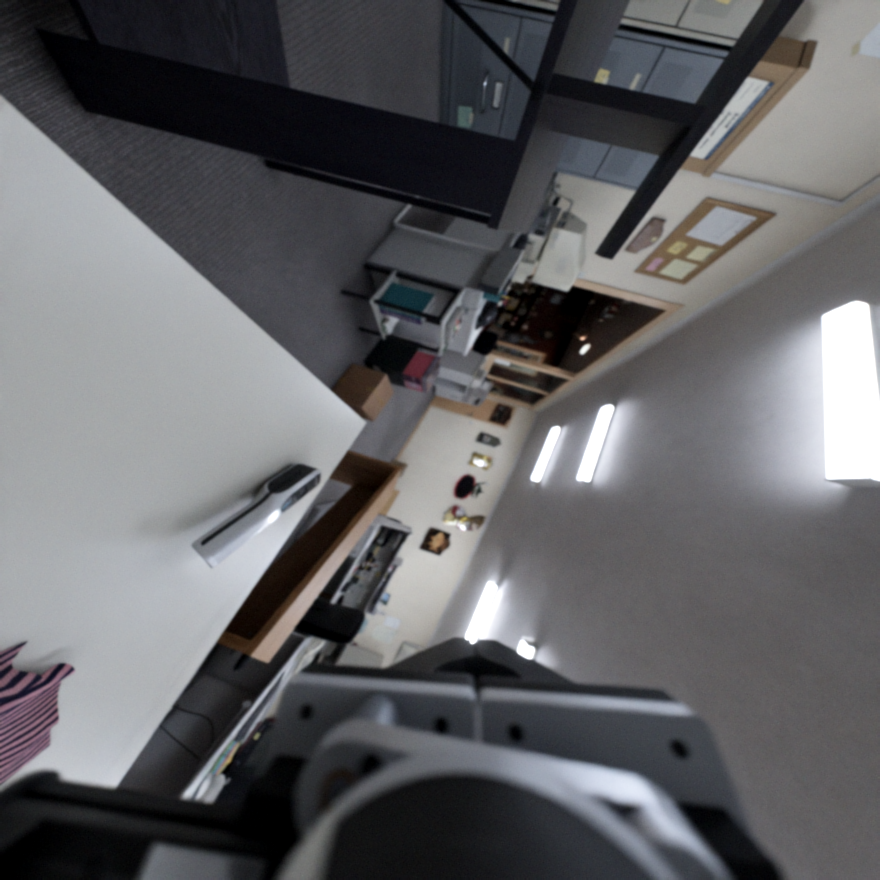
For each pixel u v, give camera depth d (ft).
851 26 3.523
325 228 3.559
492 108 4.209
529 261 5.826
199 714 5.742
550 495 11.199
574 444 11.618
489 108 4.220
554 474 11.922
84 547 0.731
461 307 4.644
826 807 2.483
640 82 3.541
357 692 0.177
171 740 5.531
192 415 0.821
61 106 1.515
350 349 5.714
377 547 10.004
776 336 5.426
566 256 5.949
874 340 3.886
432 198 1.442
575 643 6.083
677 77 3.416
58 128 1.540
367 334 6.053
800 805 2.605
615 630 5.344
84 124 1.607
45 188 0.410
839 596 3.035
